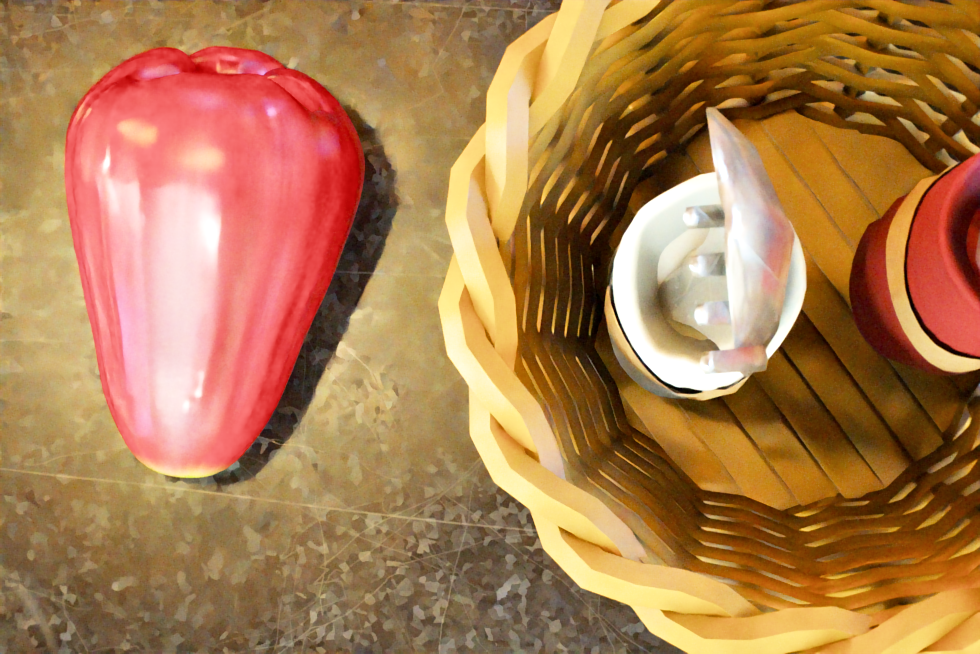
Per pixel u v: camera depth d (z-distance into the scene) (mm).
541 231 513
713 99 559
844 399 577
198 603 588
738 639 459
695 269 364
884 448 576
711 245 420
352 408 588
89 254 548
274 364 556
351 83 592
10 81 595
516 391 465
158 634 588
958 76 524
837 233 579
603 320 581
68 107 594
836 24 520
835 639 463
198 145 530
